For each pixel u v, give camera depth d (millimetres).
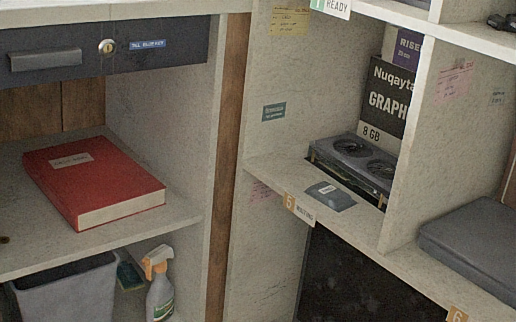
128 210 1103
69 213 1027
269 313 1362
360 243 869
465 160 915
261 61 1033
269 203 1200
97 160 1222
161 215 1128
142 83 1283
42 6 745
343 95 1238
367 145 1137
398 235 844
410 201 828
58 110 1401
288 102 1124
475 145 921
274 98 1092
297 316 1240
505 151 1034
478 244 827
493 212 935
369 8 783
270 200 1198
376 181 990
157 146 1271
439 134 813
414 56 1126
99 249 1001
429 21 712
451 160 875
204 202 1139
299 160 1122
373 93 1228
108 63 867
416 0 795
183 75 1125
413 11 773
